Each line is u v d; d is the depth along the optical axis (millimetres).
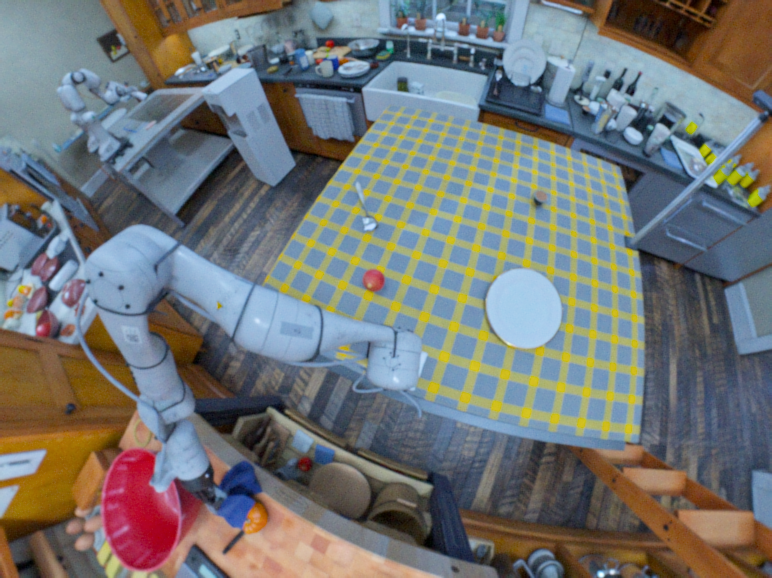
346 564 294
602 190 1013
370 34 1742
